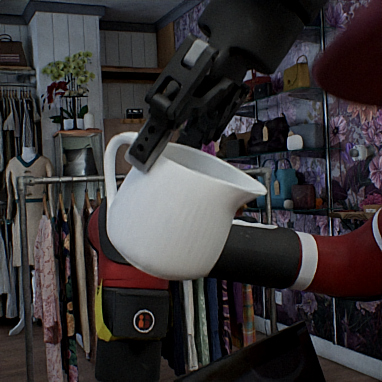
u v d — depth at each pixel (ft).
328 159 12.287
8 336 15.968
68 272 8.755
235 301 9.544
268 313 14.855
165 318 2.175
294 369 2.396
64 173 17.279
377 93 0.698
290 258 2.895
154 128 1.478
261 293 15.125
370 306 11.386
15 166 16.320
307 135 12.042
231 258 2.827
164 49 20.251
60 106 17.300
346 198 11.892
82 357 13.641
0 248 16.917
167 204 1.482
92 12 18.334
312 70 0.492
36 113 17.343
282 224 14.083
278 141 12.708
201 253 1.535
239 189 1.507
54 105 17.151
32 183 9.145
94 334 8.977
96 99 18.401
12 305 17.093
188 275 1.556
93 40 18.384
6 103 17.210
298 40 13.151
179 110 1.427
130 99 20.507
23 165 16.293
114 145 1.623
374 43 0.580
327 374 11.659
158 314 2.150
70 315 8.781
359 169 11.496
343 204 11.986
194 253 1.523
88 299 9.596
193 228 1.498
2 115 17.528
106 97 20.171
